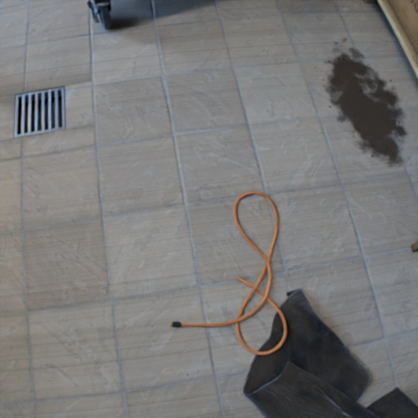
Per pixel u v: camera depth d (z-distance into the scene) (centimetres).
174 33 136.0
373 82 131.8
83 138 120.0
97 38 134.4
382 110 127.7
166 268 107.0
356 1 146.6
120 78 128.4
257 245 110.1
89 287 104.4
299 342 100.1
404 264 109.4
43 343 98.7
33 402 93.4
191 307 103.6
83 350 98.6
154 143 120.1
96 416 93.1
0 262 105.7
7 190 113.3
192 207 113.3
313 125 124.4
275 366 98.3
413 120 127.1
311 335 99.6
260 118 124.5
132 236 109.8
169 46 133.8
